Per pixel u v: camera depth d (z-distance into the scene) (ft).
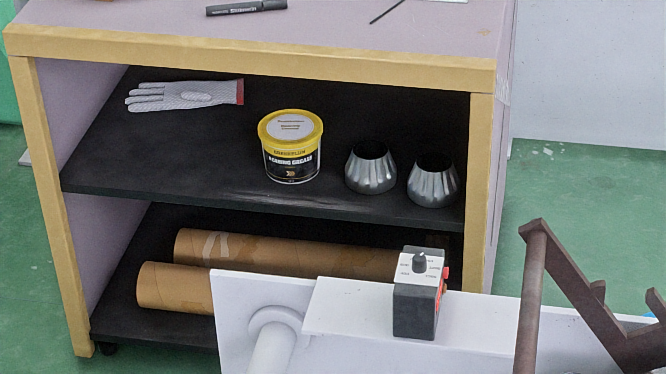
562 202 9.000
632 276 8.293
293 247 7.770
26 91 6.479
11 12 9.843
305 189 6.816
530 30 8.996
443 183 6.592
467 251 6.536
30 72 6.407
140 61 6.208
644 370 4.593
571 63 9.094
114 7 6.453
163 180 6.928
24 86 6.461
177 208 8.649
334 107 7.510
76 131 7.228
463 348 4.501
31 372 7.707
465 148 7.101
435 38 6.075
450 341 4.532
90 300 7.720
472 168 6.196
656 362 4.556
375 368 5.069
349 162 6.766
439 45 6.016
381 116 7.410
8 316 8.148
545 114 9.413
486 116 5.987
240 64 6.094
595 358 4.783
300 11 6.353
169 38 6.151
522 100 9.378
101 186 6.898
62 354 7.833
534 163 9.419
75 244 7.381
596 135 9.436
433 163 6.742
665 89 9.068
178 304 7.579
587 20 8.852
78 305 7.420
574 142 9.516
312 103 7.556
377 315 4.661
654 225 8.743
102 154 7.162
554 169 9.346
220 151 7.151
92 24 6.304
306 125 6.814
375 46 6.027
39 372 7.704
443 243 8.161
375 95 7.611
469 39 6.057
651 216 8.830
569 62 9.093
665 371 4.322
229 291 4.967
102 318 7.719
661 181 9.177
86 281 7.620
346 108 7.496
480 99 5.934
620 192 9.079
